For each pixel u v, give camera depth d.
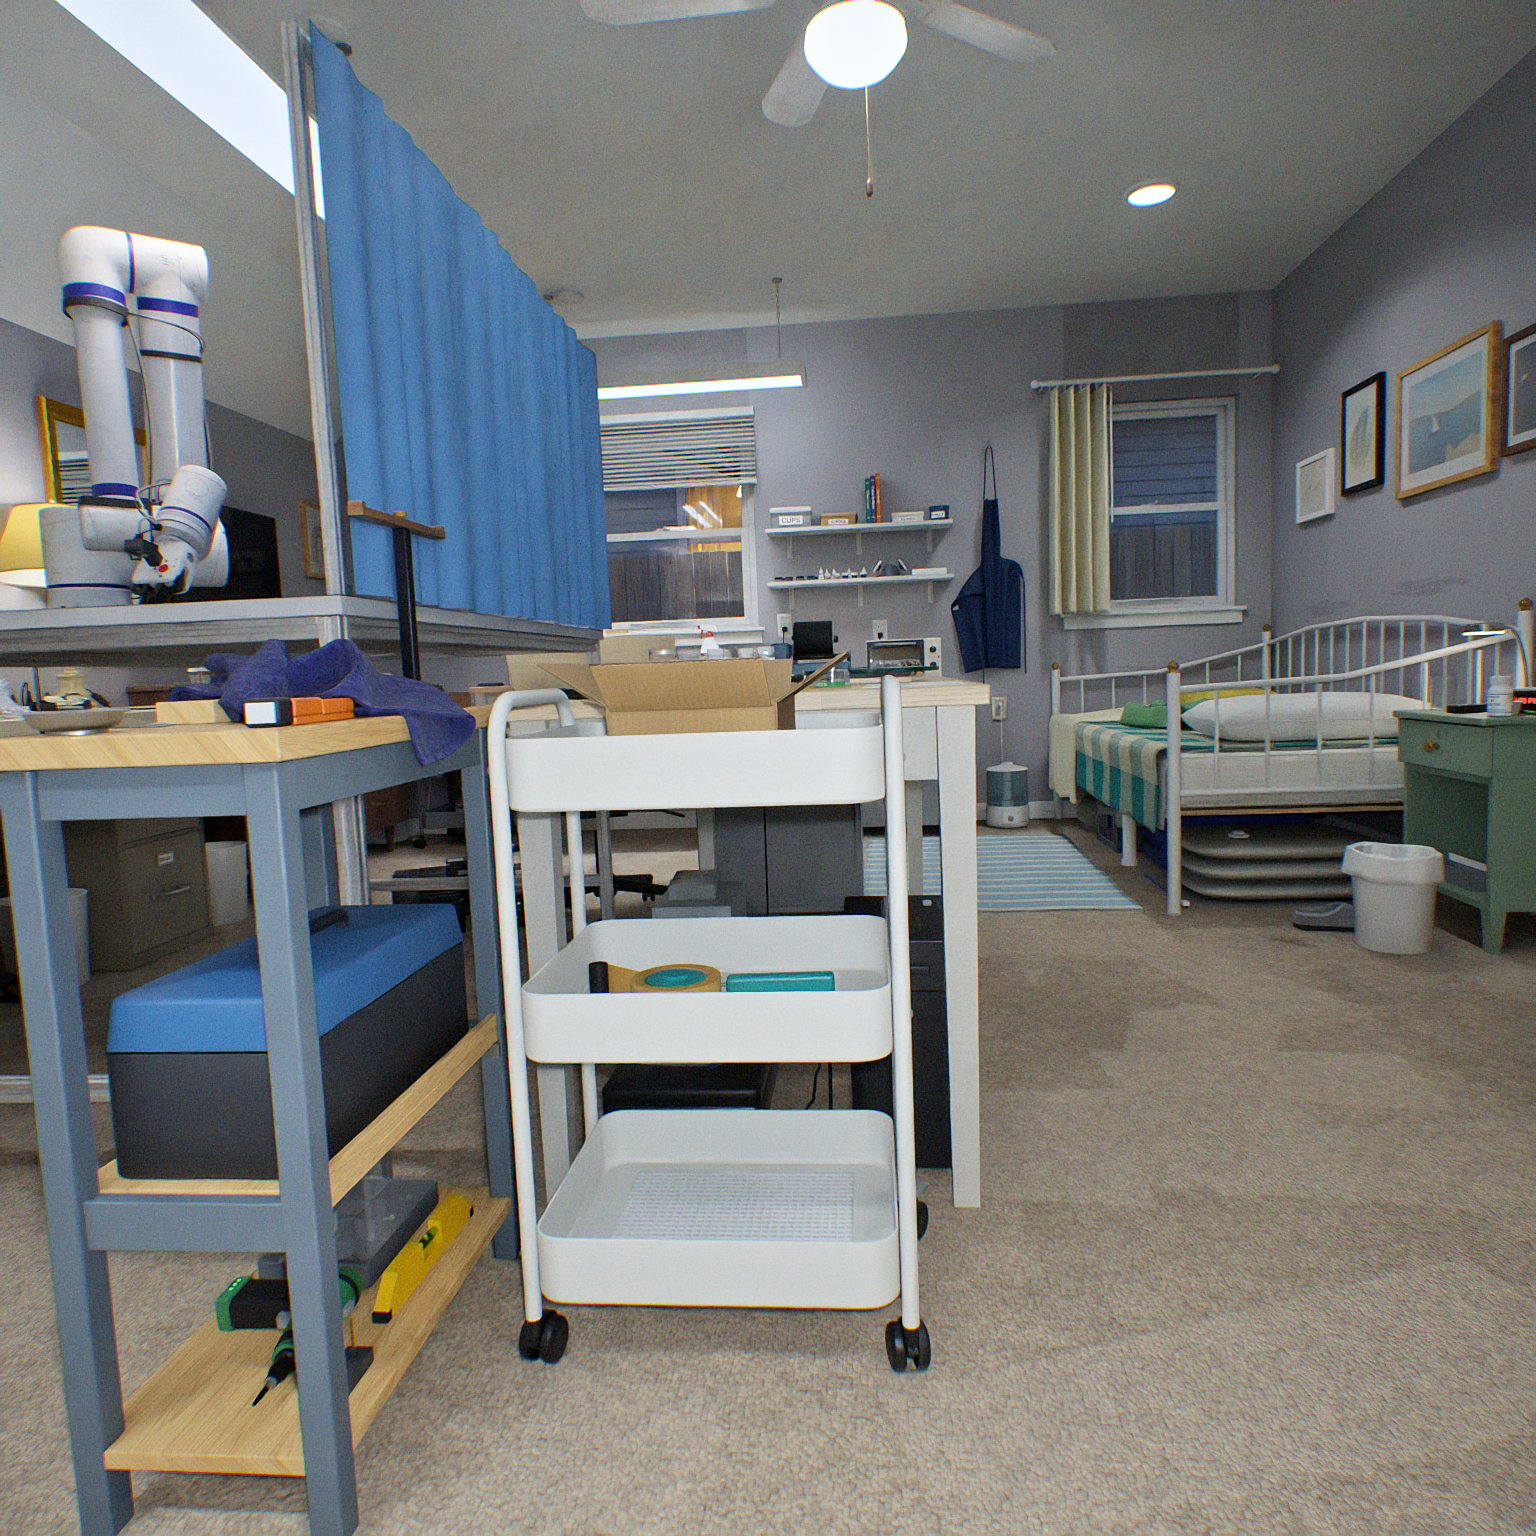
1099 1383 1.124
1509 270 3.016
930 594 4.990
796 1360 1.181
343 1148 0.989
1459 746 2.651
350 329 1.431
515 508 2.084
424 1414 1.118
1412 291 3.546
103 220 3.266
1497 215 3.065
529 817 1.493
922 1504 0.972
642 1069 1.804
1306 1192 1.499
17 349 3.292
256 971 1.050
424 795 5.348
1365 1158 1.591
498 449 2.046
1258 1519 0.940
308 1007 0.914
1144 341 4.810
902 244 4.059
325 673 1.086
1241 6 2.641
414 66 2.755
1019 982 2.522
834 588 5.052
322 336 1.409
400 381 1.578
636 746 1.074
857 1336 1.218
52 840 0.921
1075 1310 1.250
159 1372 1.068
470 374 1.914
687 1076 1.765
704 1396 1.128
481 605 1.950
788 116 2.567
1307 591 4.465
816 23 2.019
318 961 1.078
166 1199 0.940
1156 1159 1.614
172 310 2.232
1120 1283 1.300
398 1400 1.141
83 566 2.235
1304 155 3.457
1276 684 3.019
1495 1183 1.503
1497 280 3.074
